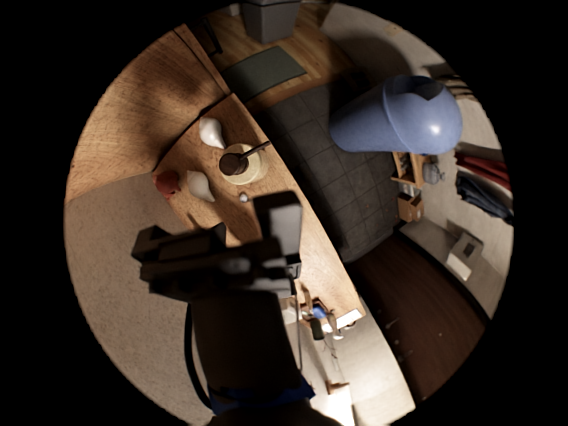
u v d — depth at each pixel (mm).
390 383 308
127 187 204
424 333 506
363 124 612
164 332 148
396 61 319
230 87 776
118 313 71
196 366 145
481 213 340
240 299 55
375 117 489
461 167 455
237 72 706
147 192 284
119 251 140
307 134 1063
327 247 505
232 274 51
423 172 832
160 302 189
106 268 89
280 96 888
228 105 278
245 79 760
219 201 392
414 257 1152
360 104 548
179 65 71
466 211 549
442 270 754
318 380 403
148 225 256
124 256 150
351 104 645
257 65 697
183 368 115
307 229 464
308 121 1013
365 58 537
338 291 634
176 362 114
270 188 396
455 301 446
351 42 426
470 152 280
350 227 1493
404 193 1377
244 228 437
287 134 1048
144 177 281
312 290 600
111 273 98
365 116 554
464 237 581
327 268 550
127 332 65
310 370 440
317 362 542
